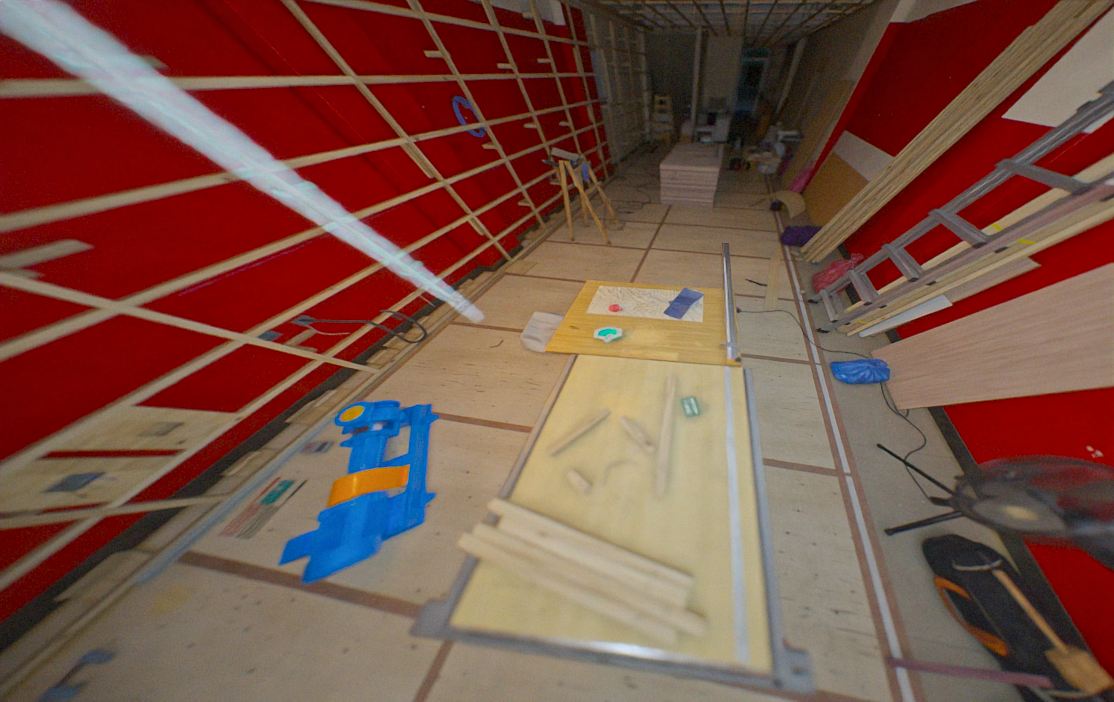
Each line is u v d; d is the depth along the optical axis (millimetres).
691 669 613
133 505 1068
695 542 763
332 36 1387
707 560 735
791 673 630
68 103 917
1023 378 1183
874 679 952
